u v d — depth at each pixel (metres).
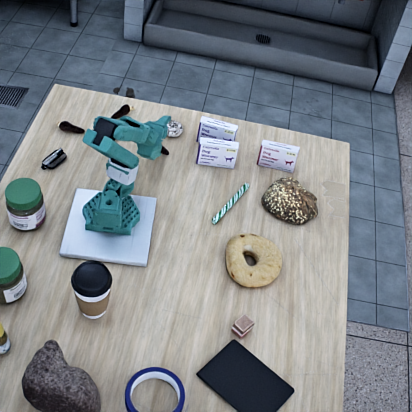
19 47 2.855
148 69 2.848
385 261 2.259
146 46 2.970
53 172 1.215
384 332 2.056
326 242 1.181
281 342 1.025
